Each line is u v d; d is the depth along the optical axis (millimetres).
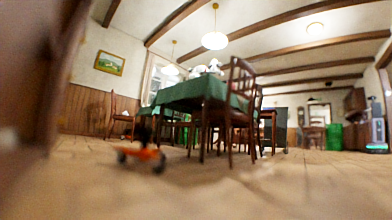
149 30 2731
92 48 2272
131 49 2913
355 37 1639
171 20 2312
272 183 584
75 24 416
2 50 68
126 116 2167
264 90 5703
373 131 1771
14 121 268
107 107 2550
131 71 2938
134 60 2983
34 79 313
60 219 186
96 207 274
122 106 2789
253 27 2260
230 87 1008
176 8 2119
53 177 354
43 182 298
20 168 171
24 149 247
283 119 2210
